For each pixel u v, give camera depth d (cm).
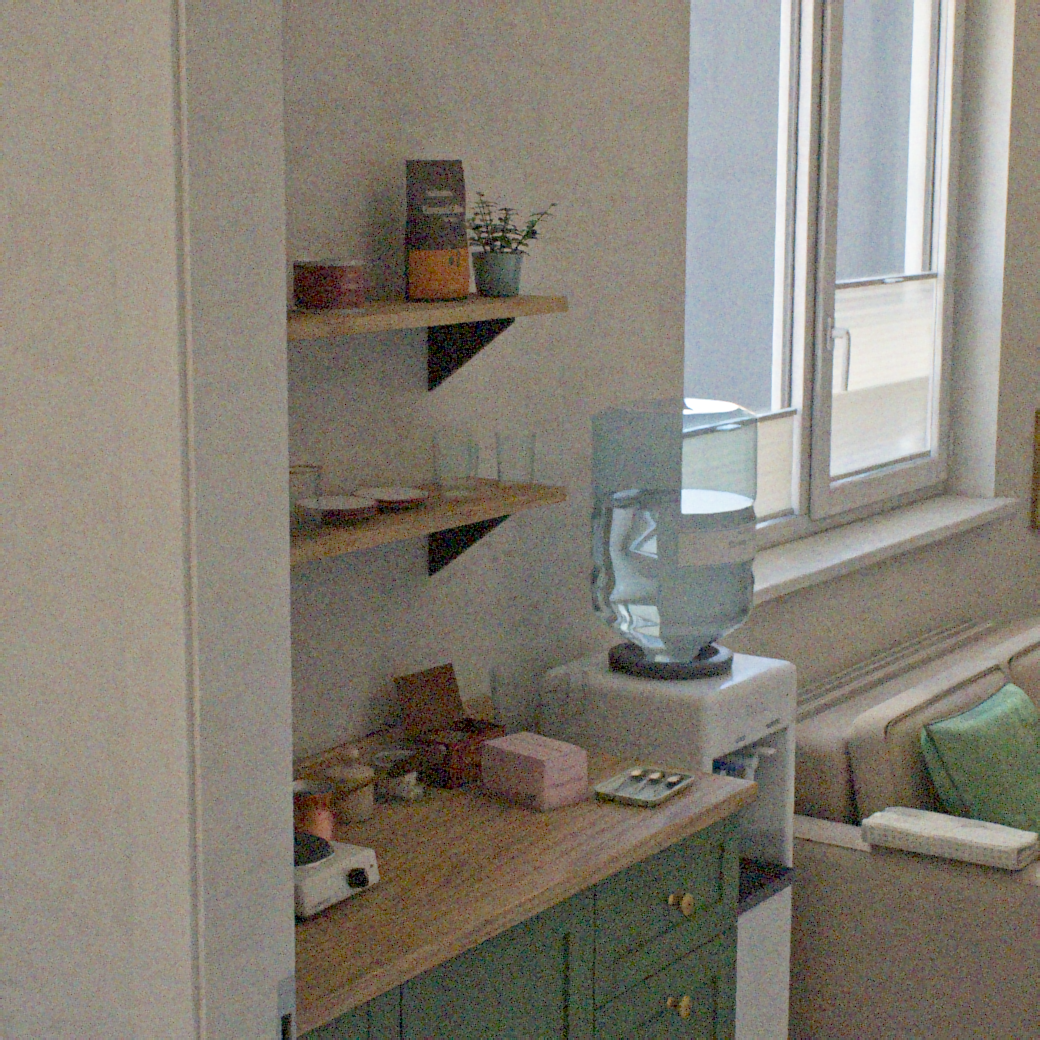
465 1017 266.9
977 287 515.3
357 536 285.2
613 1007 295.6
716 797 312.5
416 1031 257.2
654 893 303.5
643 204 373.5
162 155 177.0
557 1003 284.7
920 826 378.0
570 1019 286.5
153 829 188.2
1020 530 536.9
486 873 279.3
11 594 196.1
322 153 301.2
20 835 199.9
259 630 190.3
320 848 269.5
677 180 382.2
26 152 187.5
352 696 318.9
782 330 458.9
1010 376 521.5
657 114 374.4
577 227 356.9
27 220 188.5
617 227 367.2
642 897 300.8
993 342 514.9
